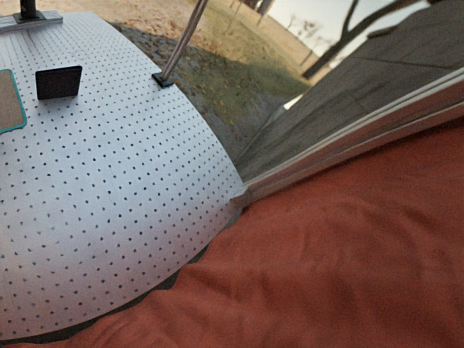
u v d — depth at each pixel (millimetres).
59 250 255
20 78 498
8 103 440
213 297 99
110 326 144
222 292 93
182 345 57
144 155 351
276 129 713
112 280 217
